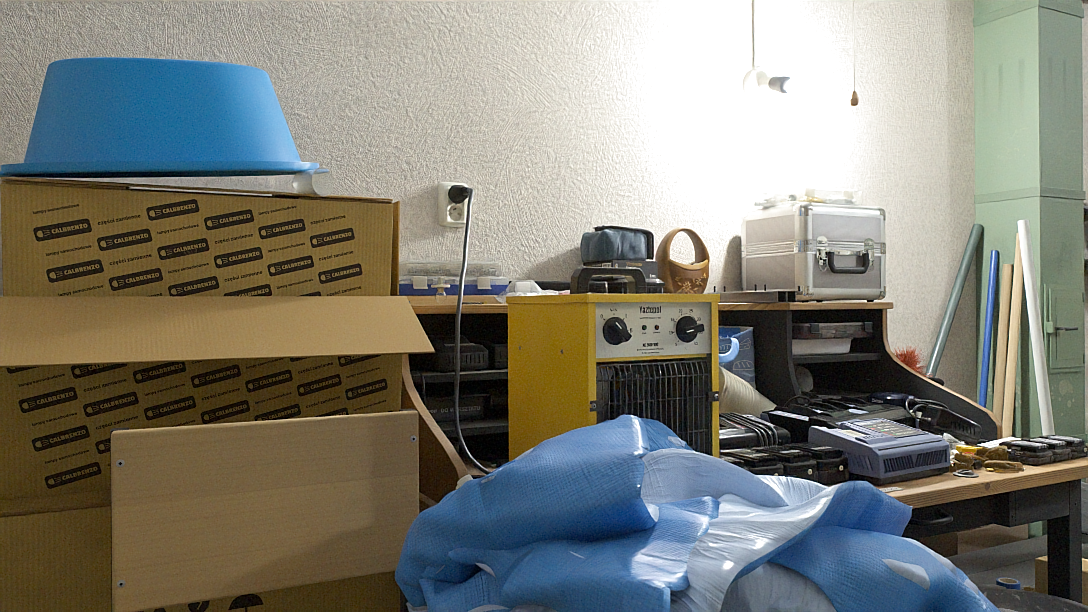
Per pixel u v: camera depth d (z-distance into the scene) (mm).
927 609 835
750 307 2079
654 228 2170
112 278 1240
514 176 1981
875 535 850
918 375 2091
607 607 731
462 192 1835
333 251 1379
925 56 2667
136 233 1246
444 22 1899
